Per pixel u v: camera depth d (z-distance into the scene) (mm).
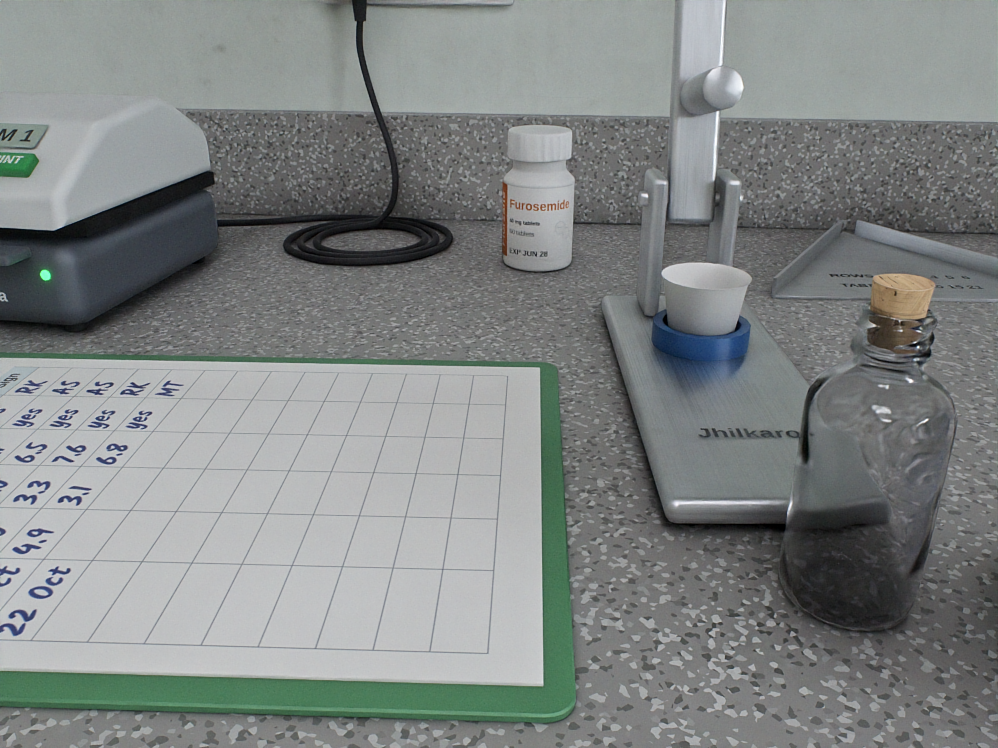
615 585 279
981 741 222
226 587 270
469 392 399
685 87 424
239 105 702
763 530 307
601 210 692
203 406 385
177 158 539
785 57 653
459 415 378
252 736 222
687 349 411
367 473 333
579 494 328
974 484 336
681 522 303
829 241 634
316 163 697
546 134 546
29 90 712
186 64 693
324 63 684
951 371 434
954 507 321
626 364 409
